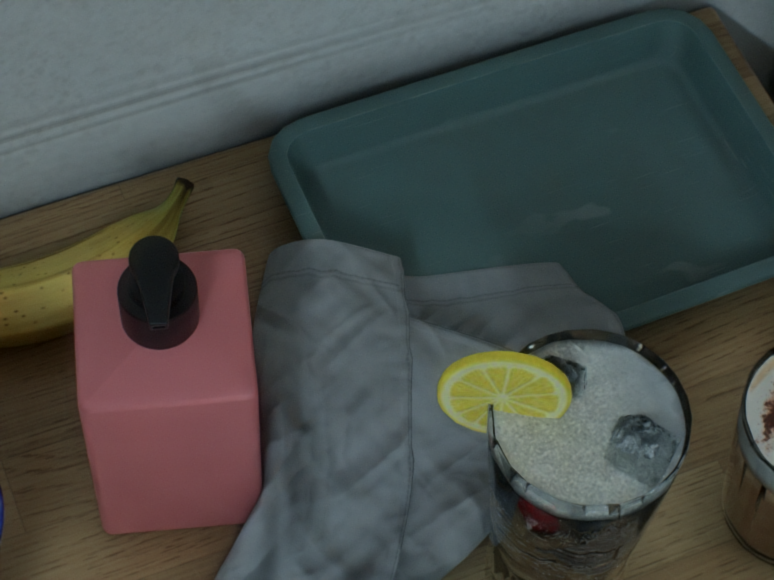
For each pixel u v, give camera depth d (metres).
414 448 0.977
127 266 0.904
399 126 1.092
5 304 1.000
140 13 0.985
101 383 0.871
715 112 1.111
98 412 0.868
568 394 0.836
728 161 1.100
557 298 1.034
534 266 1.056
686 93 1.125
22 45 0.969
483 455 0.971
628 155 1.100
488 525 0.960
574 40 1.109
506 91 1.107
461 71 1.094
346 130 1.079
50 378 1.017
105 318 0.887
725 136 1.106
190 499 0.947
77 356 0.881
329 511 0.973
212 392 0.872
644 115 1.115
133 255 0.842
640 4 1.144
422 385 0.983
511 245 1.066
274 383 0.983
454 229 1.070
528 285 1.046
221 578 0.937
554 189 1.086
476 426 0.854
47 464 0.991
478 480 0.963
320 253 1.021
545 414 0.846
